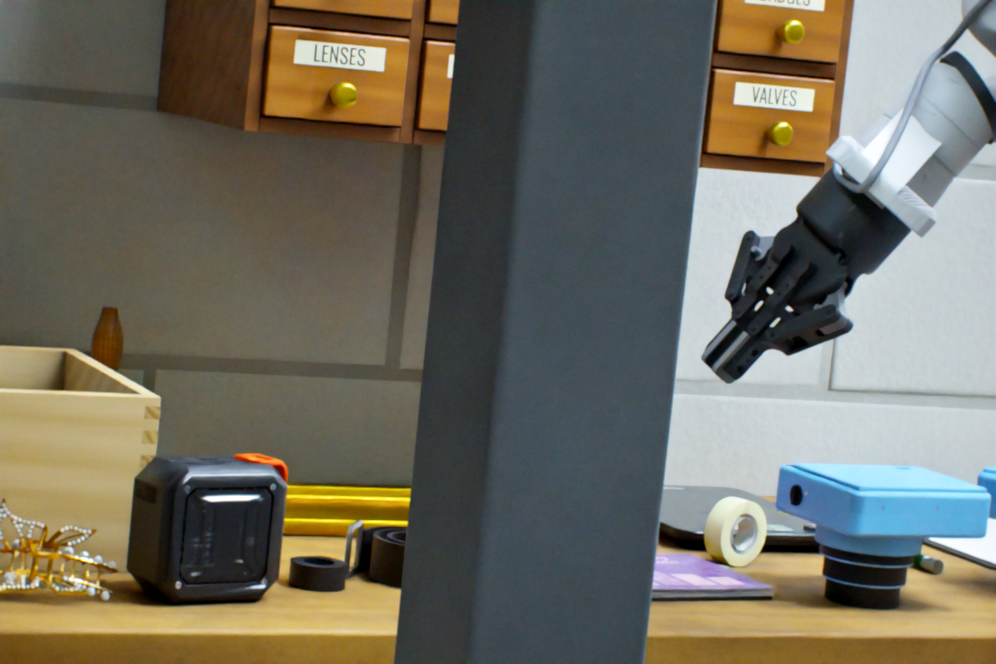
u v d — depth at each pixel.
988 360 2.762
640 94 0.480
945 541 2.493
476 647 0.483
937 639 2.101
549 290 0.479
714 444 2.654
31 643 1.821
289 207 2.452
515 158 0.475
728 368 2.035
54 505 1.996
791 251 2.036
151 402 2.014
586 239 0.480
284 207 2.450
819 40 2.354
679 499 2.491
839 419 2.706
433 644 0.497
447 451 0.495
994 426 2.778
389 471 2.524
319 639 1.901
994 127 2.002
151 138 2.394
